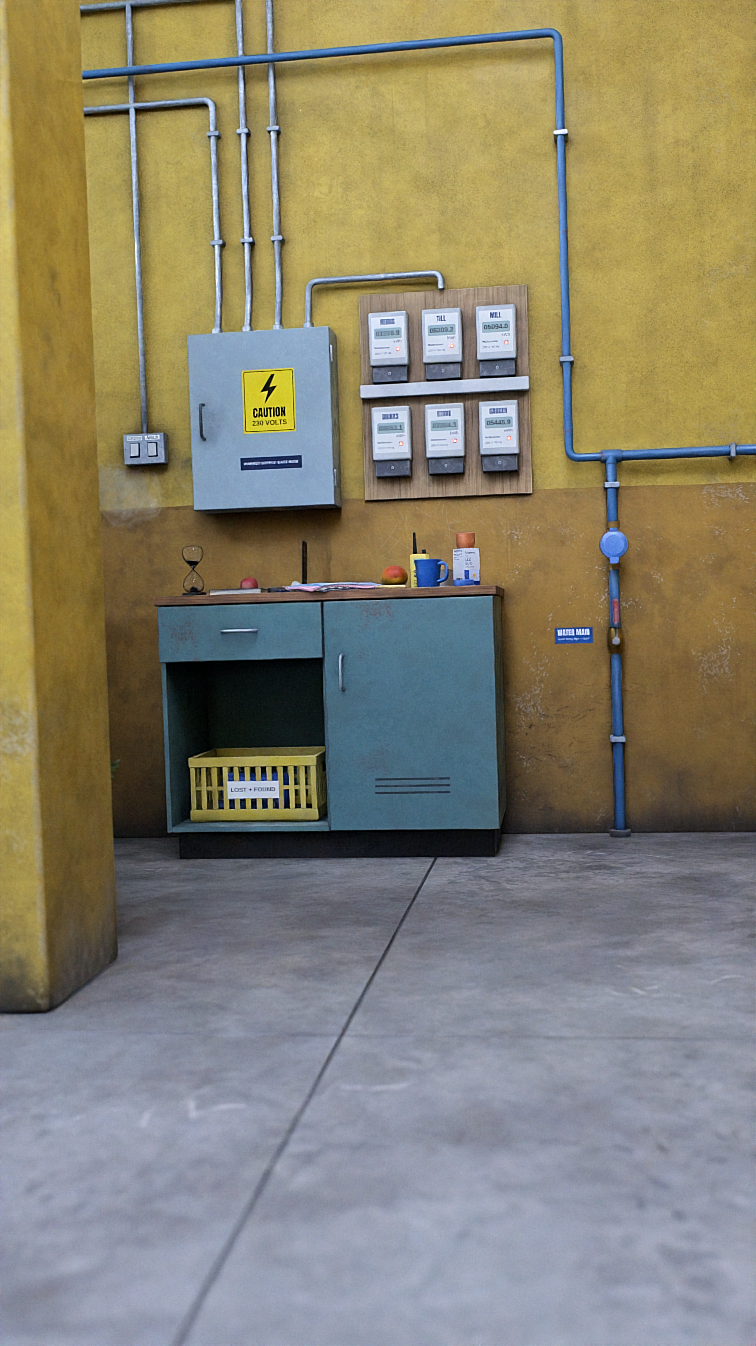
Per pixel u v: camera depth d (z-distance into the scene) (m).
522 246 4.235
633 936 2.901
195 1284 1.426
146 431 4.400
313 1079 2.056
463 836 3.933
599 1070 2.055
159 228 4.391
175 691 4.071
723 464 4.181
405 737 3.874
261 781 4.038
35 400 2.467
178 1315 1.363
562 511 4.255
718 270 4.157
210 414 4.249
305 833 3.997
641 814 4.265
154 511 4.437
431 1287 1.404
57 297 2.589
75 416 2.669
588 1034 2.234
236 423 4.239
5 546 2.420
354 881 3.617
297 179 4.322
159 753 4.472
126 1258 1.490
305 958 2.801
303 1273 1.443
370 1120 1.879
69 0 2.696
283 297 4.346
